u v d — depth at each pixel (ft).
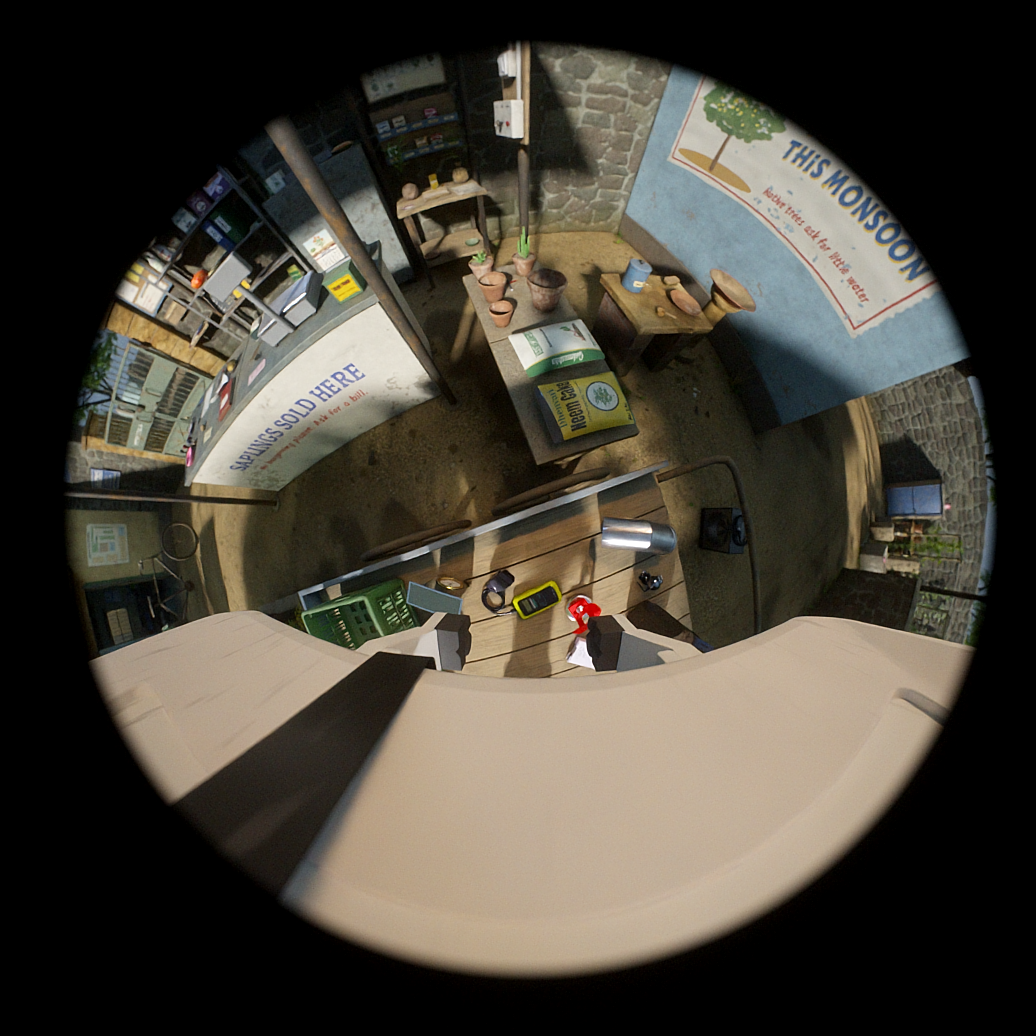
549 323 2.878
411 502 4.367
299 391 2.275
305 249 1.754
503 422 4.426
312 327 1.576
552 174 2.361
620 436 2.841
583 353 2.608
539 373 2.674
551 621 1.861
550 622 1.860
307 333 1.573
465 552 1.867
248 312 2.336
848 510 4.596
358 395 3.192
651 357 4.199
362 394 3.227
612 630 0.227
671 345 3.455
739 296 2.373
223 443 1.817
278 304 1.235
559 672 1.859
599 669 0.222
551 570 1.871
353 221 1.830
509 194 2.932
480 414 4.424
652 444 4.465
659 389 4.507
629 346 3.321
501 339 2.872
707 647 1.087
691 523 4.433
